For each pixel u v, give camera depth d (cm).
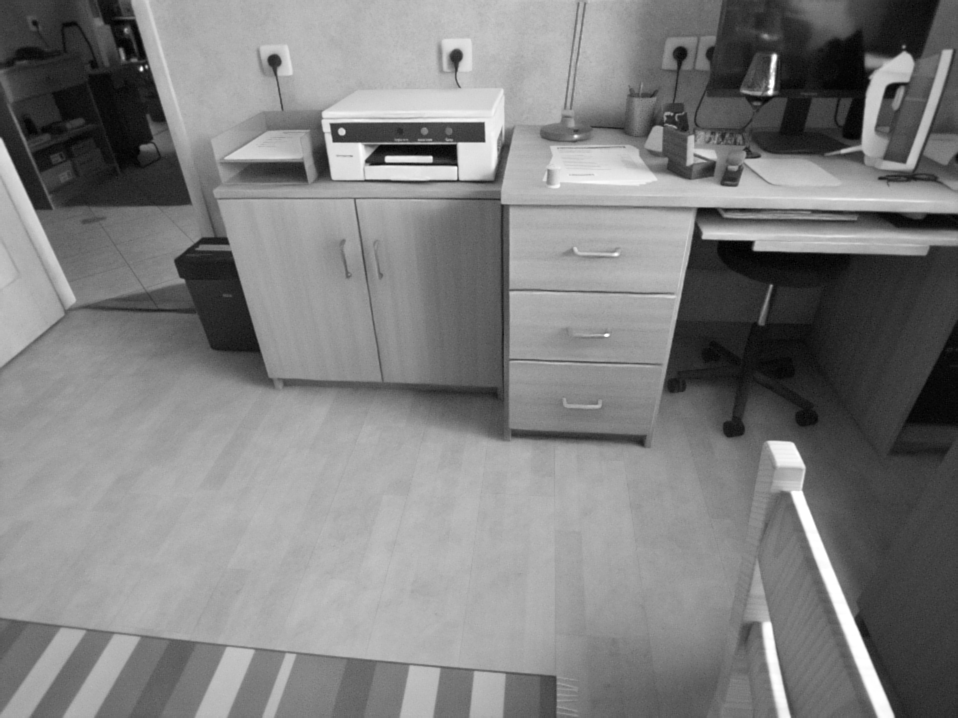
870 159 130.6
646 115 153.0
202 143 186.2
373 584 128.1
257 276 161.6
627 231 123.6
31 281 215.8
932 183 120.7
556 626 118.7
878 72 121.3
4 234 203.2
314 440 167.8
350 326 168.3
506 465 157.5
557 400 152.4
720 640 114.9
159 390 189.8
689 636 115.9
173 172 401.1
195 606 124.3
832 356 182.8
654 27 154.9
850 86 138.3
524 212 123.5
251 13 162.5
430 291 158.9
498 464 157.9
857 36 132.0
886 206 113.5
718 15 151.6
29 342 215.2
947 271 130.5
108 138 396.8
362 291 161.0
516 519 142.1
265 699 107.2
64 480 156.5
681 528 138.3
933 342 134.8
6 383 195.4
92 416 179.4
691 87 162.5
